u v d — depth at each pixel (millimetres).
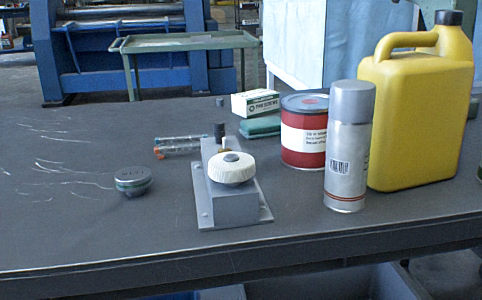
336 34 1493
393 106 615
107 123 1042
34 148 900
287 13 1822
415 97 618
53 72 4024
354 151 586
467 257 1889
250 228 596
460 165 770
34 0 3859
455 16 628
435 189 689
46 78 4034
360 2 1470
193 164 785
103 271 543
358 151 586
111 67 4854
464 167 762
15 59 7016
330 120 593
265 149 864
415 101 621
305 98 781
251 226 600
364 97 555
